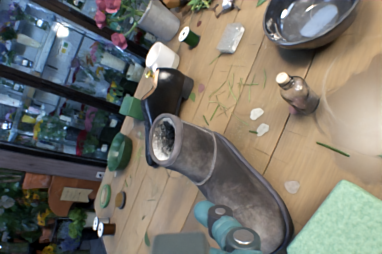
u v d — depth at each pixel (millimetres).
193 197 460
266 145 356
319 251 189
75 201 2535
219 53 535
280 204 288
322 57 318
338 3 308
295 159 310
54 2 1696
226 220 144
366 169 236
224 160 318
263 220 263
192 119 547
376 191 221
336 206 190
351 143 257
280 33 370
